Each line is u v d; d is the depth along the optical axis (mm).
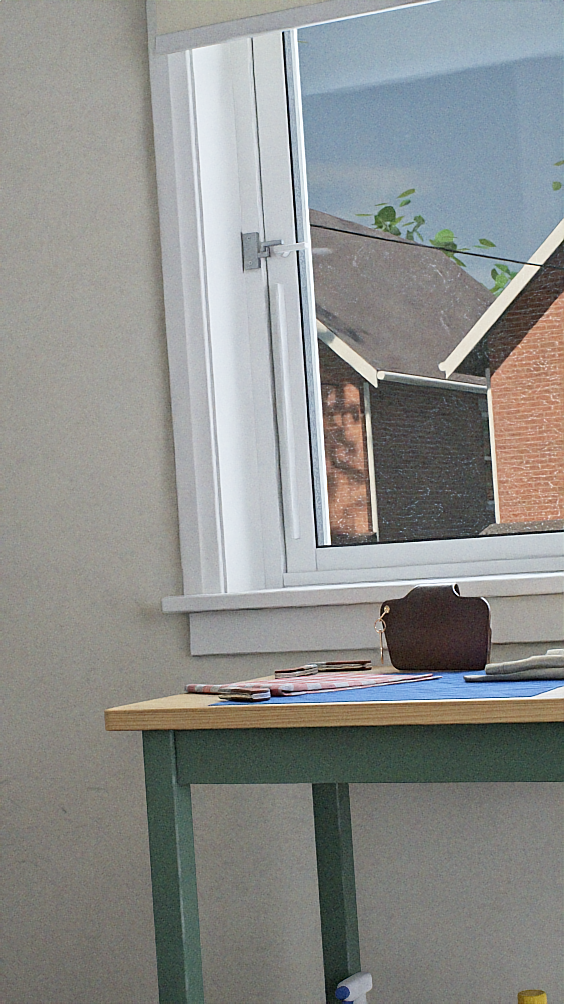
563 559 2450
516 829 2360
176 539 2565
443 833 2402
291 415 2620
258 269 2637
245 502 2598
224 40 2476
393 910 2432
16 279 2673
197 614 2538
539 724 1789
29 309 2664
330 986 2322
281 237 2630
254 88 2650
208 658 2545
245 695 1925
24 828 2674
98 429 2617
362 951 2451
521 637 2343
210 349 2541
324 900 2324
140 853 2593
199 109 2556
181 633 2563
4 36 2679
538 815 2347
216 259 2570
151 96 2562
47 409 2652
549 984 2343
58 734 2648
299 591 2443
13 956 2684
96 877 2623
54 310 2646
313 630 2465
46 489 2654
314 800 2329
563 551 2458
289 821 2495
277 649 2487
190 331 2542
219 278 2574
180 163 2547
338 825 2316
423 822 2413
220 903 2540
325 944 2324
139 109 2585
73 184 2631
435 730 1835
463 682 1991
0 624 2689
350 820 2343
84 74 2622
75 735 2636
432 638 2218
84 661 2629
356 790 2453
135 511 2592
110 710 1951
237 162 2650
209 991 2548
